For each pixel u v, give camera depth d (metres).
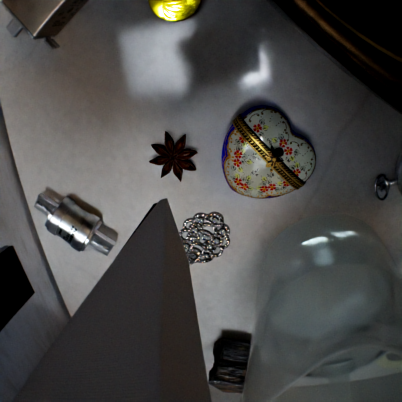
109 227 0.273
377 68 0.170
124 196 0.259
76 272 0.299
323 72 0.202
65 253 0.291
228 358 0.278
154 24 0.203
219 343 0.303
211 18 0.198
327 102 0.210
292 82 0.208
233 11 0.194
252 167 0.211
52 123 0.242
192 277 0.283
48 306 0.298
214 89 0.217
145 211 0.262
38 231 0.286
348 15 0.179
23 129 0.246
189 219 0.258
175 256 0.064
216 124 0.227
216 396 0.334
